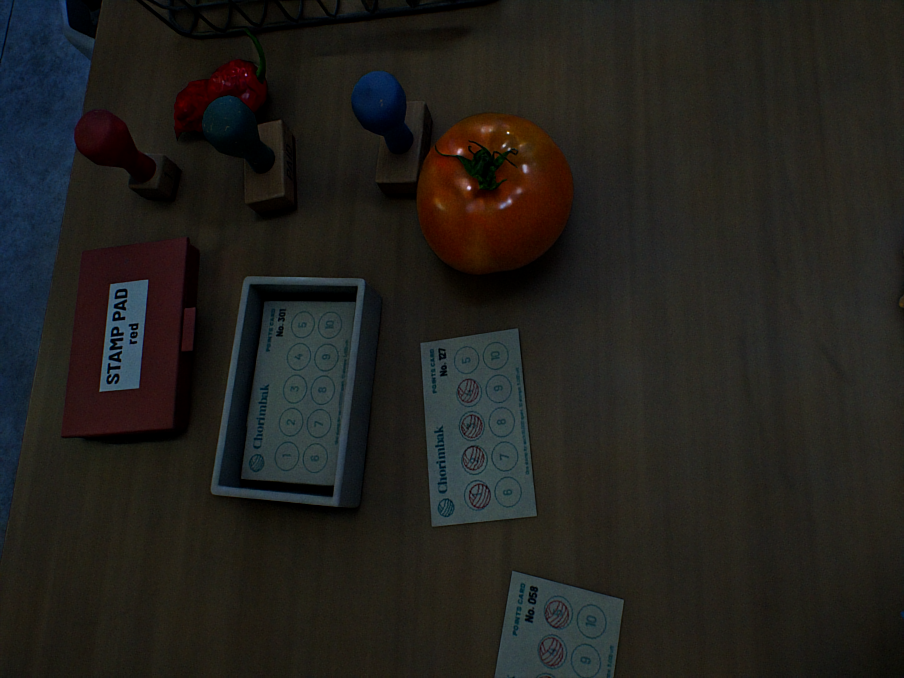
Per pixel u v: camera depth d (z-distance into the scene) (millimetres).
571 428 341
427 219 327
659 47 379
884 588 297
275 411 357
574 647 316
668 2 385
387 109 332
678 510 321
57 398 408
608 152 371
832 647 295
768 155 352
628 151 369
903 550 298
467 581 334
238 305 397
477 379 356
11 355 1527
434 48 410
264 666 345
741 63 367
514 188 313
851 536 304
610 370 343
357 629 340
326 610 345
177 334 382
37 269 1568
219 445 346
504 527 336
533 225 316
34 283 1561
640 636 312
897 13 355
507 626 324
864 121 346
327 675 337
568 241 364
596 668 312
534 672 317
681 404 332
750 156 354
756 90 362
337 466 330
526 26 400
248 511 366
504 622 325
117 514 382
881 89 348
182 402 381
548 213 317
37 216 1605
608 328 348
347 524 353
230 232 410
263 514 364
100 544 380
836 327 326
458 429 352
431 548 341
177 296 388
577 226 365
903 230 330
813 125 351
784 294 334
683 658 306
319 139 412
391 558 344
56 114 1667
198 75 443
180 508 375
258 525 363
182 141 434
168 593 365
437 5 413
